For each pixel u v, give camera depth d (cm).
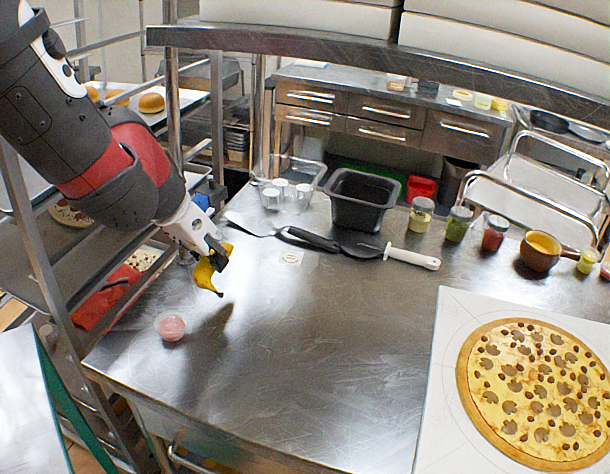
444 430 58.5
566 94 46.2
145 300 79.1
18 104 28.1
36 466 47.3
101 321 86.6
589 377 65.3
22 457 47.9
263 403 62.8
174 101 69.4
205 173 120.7
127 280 124.2
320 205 113.1
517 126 249.4
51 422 53.9
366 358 71.7
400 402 64.2
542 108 48.4
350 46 53.1
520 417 59.1
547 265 92.0
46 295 64.1
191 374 66.1
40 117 30.0
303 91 232.9
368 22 56.5
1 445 48.5
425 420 60.0
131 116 50.3
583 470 50.4
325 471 55.2
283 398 63.9
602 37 43.3
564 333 75.1
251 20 61.8
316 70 243.6
